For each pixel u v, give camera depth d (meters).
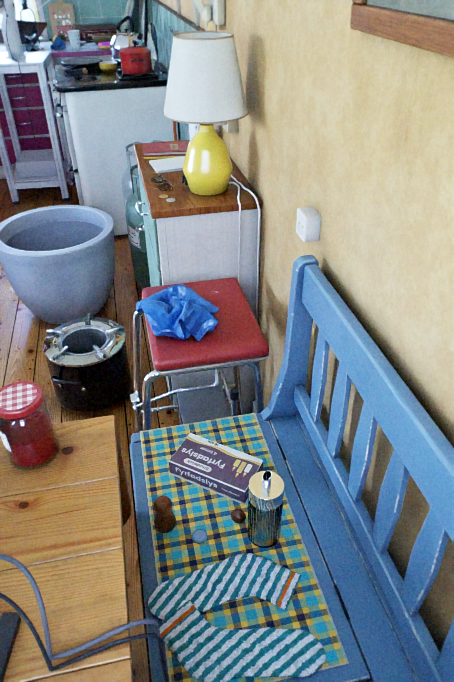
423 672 0.761
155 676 0.815
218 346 1.224
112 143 2.777
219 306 1.361
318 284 0.967
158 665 0.828
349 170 0.882
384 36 0.688
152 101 2.710
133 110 2.711
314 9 0.933
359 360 0.829
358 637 0.857
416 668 0.819
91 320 1.951
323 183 0.999
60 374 1.800
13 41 3.134
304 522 1.030
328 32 0.890
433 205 0.661
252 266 1.553
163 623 0.867
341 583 0.930
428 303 0.702
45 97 3.191
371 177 0.810
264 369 1.676
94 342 1.970
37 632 0.589
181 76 1.273
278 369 1.507
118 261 2.866
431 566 0.707
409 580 0.777
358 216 0.872
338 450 1.021
